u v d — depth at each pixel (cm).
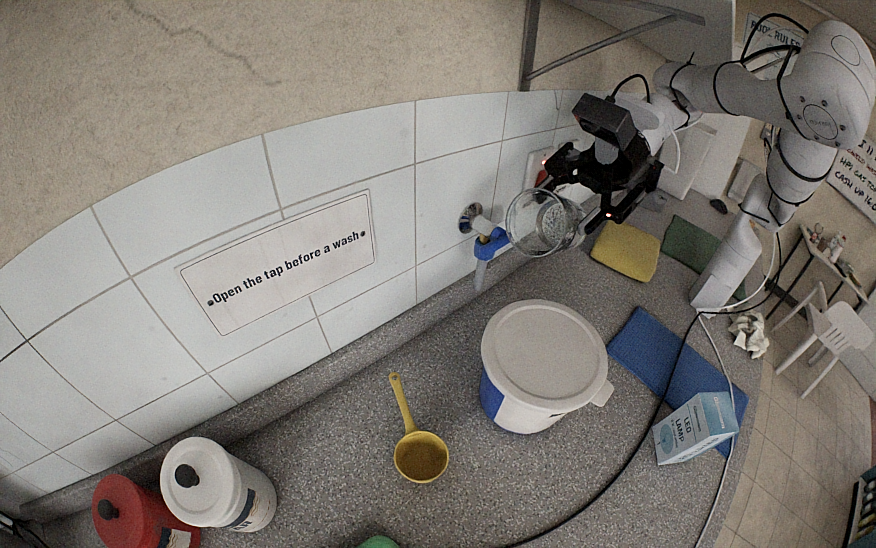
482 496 30.2
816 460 59.2
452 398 41.1
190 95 15.1
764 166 159.9
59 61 6.3
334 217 28.8
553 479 31.4
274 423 35.6
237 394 31.0
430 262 43.9
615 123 27.8
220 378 28.1
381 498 29.6
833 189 105.8
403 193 33.7
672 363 43.6
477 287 49.0
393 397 40.8
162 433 24.4
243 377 30.6
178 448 20.7
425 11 23.0
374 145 27.9
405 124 28.9
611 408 38.9
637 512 25.8
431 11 23.4
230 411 30.6
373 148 28.0
